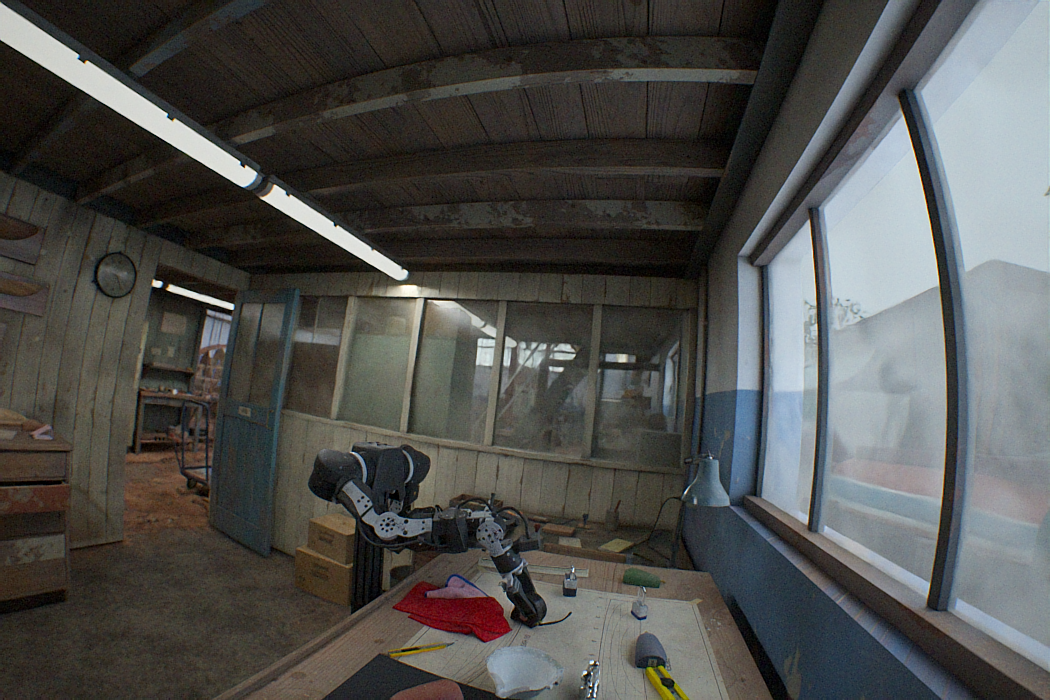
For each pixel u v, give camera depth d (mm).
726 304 1578
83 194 1677
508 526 1107
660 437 2369
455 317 2853
